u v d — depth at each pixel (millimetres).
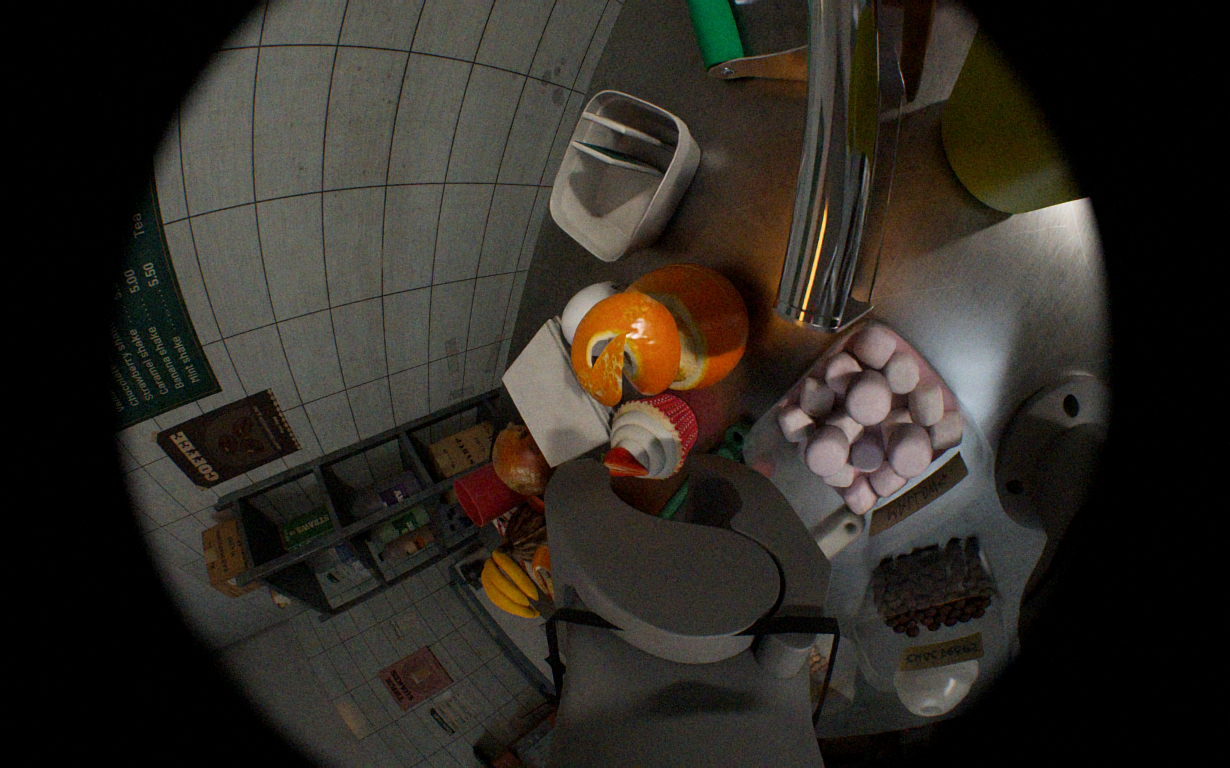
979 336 122
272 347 581
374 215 622
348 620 1388
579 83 738
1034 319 94
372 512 962
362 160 516
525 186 886
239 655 770
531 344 338
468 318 1075
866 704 198
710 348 177
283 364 629
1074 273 68
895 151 119
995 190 75
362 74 389
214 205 312
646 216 203
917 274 142
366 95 427
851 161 65
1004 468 111
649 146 228
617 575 73
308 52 283
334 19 271
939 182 116
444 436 1387
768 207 191
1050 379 90
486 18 460
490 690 1445
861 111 59
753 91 168
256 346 541
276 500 796
